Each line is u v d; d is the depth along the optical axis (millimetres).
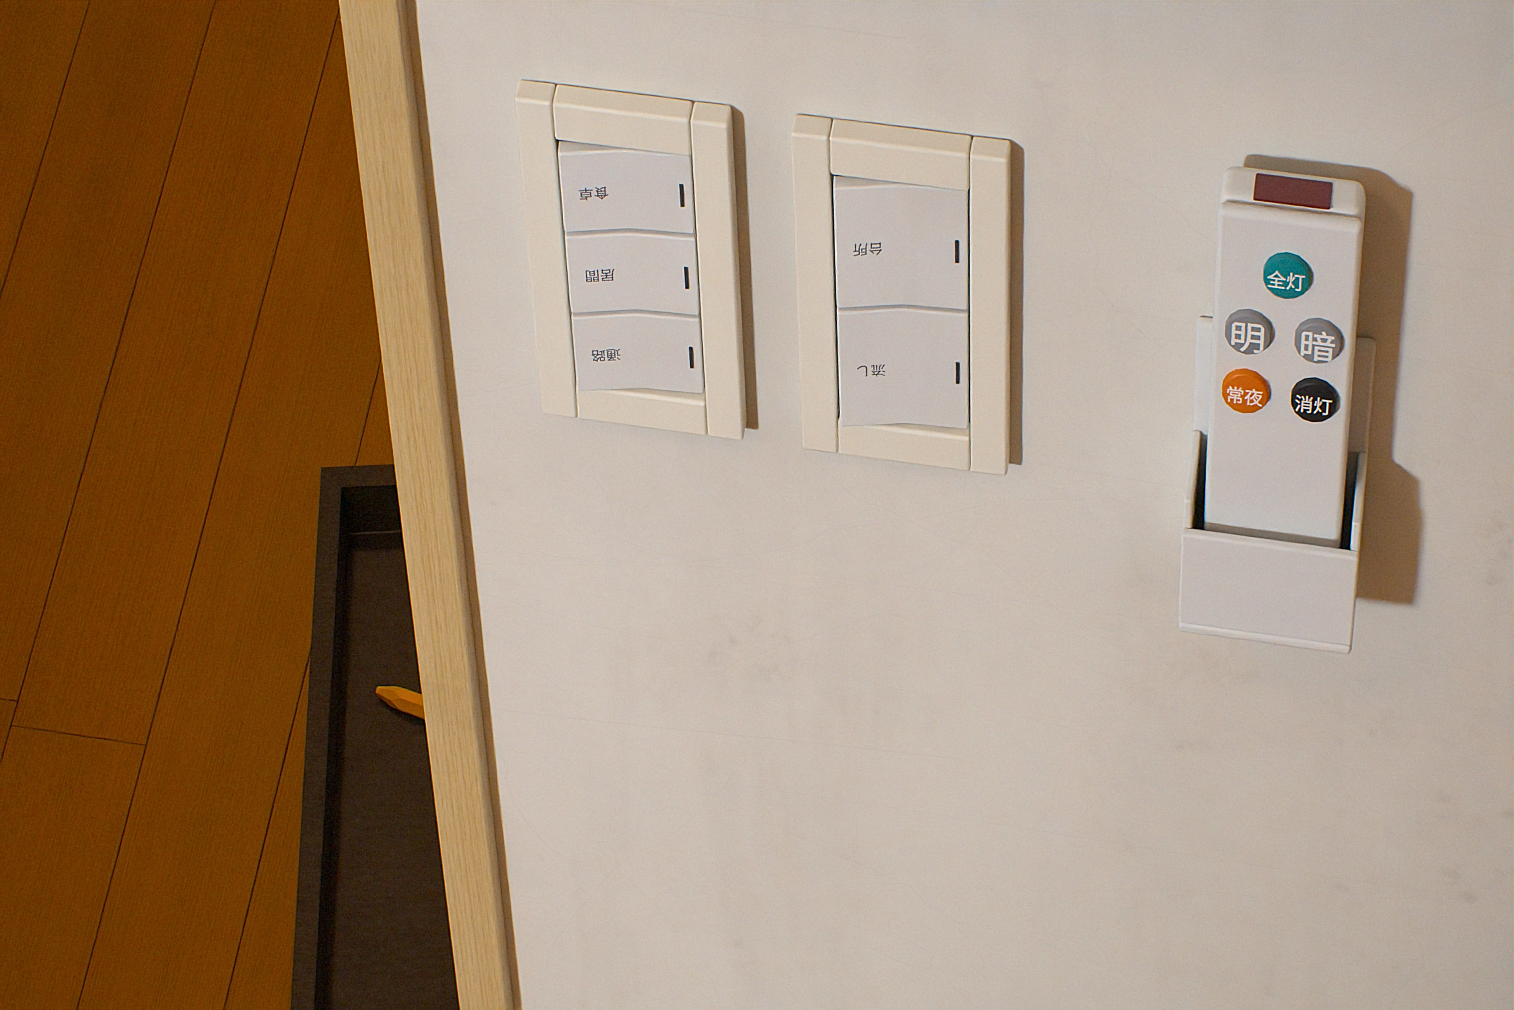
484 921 1703
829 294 1459
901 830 1638
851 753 1616
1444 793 1571
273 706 2862
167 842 2808
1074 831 1621
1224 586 1475
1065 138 1409
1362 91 1374
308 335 3027
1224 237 1388
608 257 1466
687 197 1446
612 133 1431
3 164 3120
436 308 1505
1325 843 1600
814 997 1710
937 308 1459
